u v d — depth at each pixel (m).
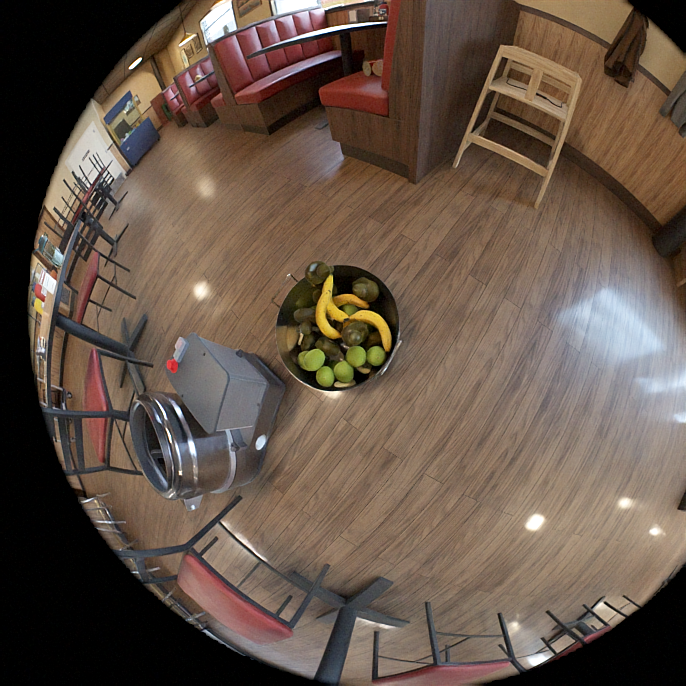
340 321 0.727
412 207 1.009
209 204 1.070
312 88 1.242
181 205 1.102
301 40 0.494
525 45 0.682
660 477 0.514
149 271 0.917
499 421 0.717
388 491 0.636
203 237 0.978
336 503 0.611
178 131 1.934
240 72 0.819
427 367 0.781
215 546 0.435
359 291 0.706
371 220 0.981
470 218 0.995
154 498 0.442
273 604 0.327
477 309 0.851
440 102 0.732
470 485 0.641
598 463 0.627
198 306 0.840
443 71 0.585
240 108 1.090
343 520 0.588
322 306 0.682
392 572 0.502
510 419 0.718
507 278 0.897
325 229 0.966
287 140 1.258
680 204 0.715
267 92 0.954
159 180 1.325
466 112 0.969
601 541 0.450
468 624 0.328
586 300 0.873
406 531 0.579
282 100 1.131
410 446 0.692
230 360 0.540
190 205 1.089
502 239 0.961
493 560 0.510
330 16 0.860
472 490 0.634
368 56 1.282
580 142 1.081
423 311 0.846
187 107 1.315
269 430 0.666
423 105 0.669
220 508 0.537
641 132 0.637
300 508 0.593
